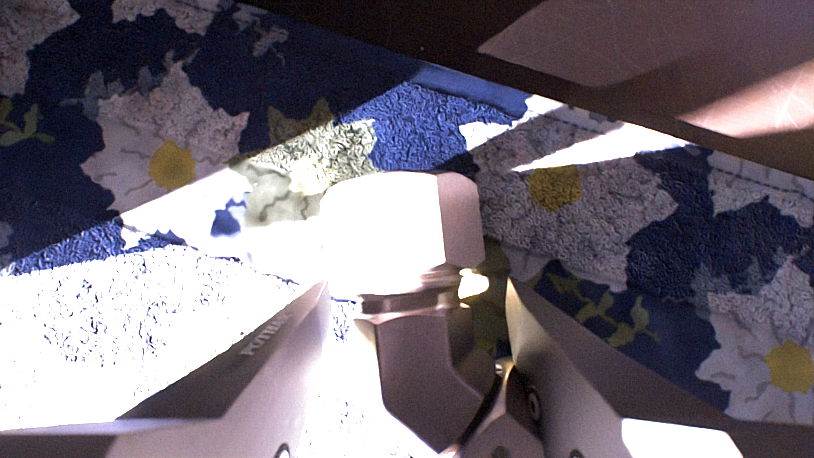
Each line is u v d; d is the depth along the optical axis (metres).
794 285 0.141
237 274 0.143
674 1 0.153
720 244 0.142
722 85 0.151
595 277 0.142
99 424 0.062
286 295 0.143
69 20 0.150
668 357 0.140
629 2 0.153
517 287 0.117
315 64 0.148
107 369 0.141
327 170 0.145
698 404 0.073
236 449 0.077
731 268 0.142
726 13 0.152
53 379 0.141
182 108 0.147
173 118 0.147
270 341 0.093
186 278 0.143
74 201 0.145
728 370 0.140
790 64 0.151
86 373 0.141
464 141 0.146
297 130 0.146
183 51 0.149
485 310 0.142
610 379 0.080
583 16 0.153
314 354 0.111
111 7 0.150
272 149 0.146
